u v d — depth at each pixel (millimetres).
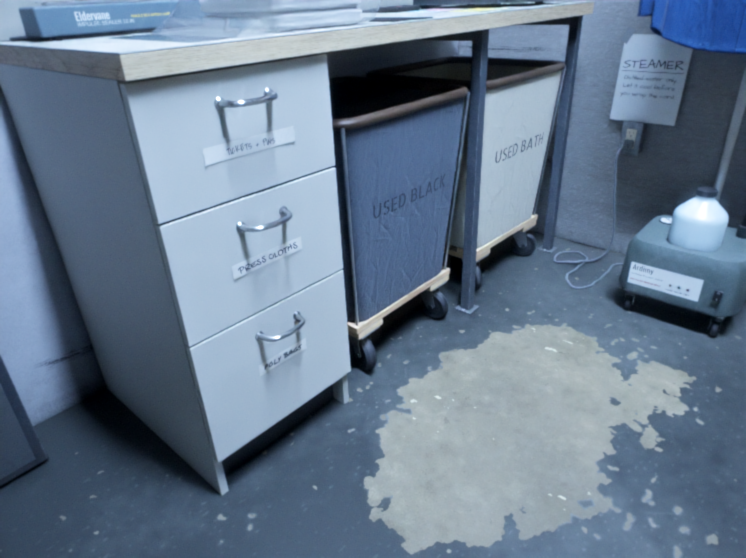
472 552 1032
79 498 1184
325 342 1256
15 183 1205
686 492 1131
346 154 1177
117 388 1439
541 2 1732
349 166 1206
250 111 923
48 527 1122
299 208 1072
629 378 1461
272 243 1047
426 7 1717
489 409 1378
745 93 1524
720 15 1376
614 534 1053
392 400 1424
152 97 792
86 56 800
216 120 880
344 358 1329
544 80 1745
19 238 1243
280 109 968
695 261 1548
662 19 1461
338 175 1217
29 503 1178
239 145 926
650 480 1162
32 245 1268
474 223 1651
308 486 1187
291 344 1172
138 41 913
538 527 1073
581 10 1700
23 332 1310
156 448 1307
